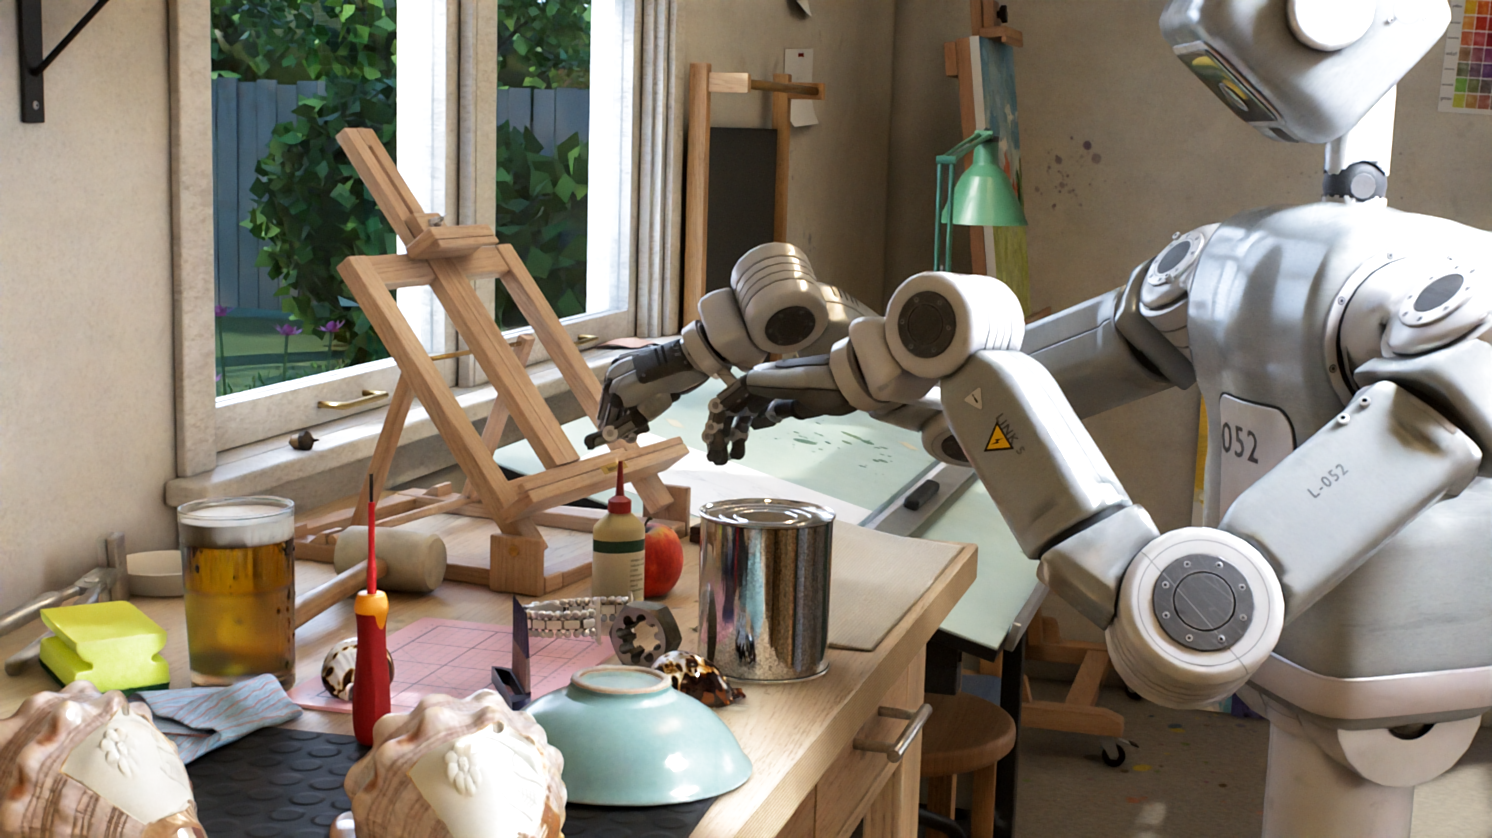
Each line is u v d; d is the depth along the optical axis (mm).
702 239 3024
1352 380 1069
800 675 1392
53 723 956
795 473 2407
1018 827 3612
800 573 1377
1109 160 4390
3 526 1499
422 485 2219
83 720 966
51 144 1521
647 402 1337
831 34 3904
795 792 1226
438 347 2327
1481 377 967
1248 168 4308
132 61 1616
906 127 4510
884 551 1799
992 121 3982
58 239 1538
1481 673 1120
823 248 3974
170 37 1661
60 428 1559
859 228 4279
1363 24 1049
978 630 1986
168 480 1715
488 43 2331
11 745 957
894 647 1508
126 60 1608
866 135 4277
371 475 1186
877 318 1041
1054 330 1373
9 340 1489
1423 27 1060
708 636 1400
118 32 1594
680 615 1571
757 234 3386
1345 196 1133
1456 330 974
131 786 956
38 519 1541
